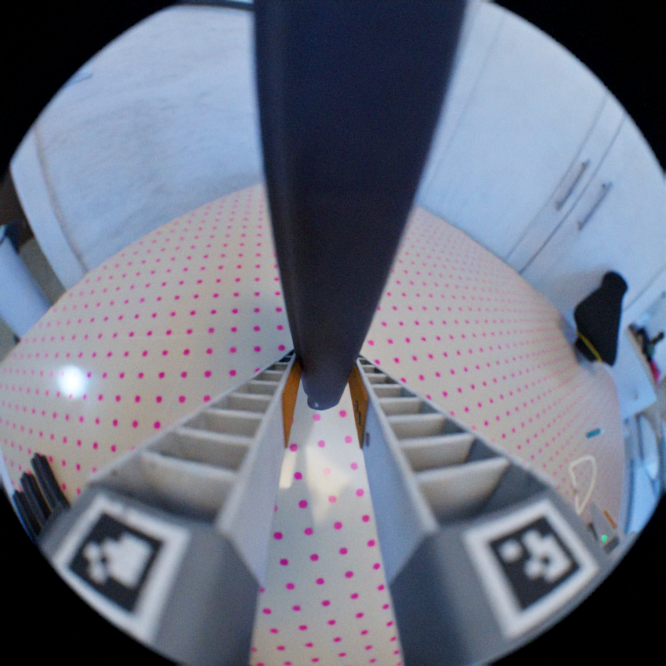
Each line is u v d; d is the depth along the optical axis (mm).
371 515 187
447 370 305
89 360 193
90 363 192
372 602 129
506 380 321
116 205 399
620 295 339
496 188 531
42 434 118
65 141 154
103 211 372
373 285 50
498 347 359
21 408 112
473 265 500
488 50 223
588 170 289
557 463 248
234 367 244
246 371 245
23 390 125
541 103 260
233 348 256
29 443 99
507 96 311
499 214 578
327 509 184
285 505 179
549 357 390
